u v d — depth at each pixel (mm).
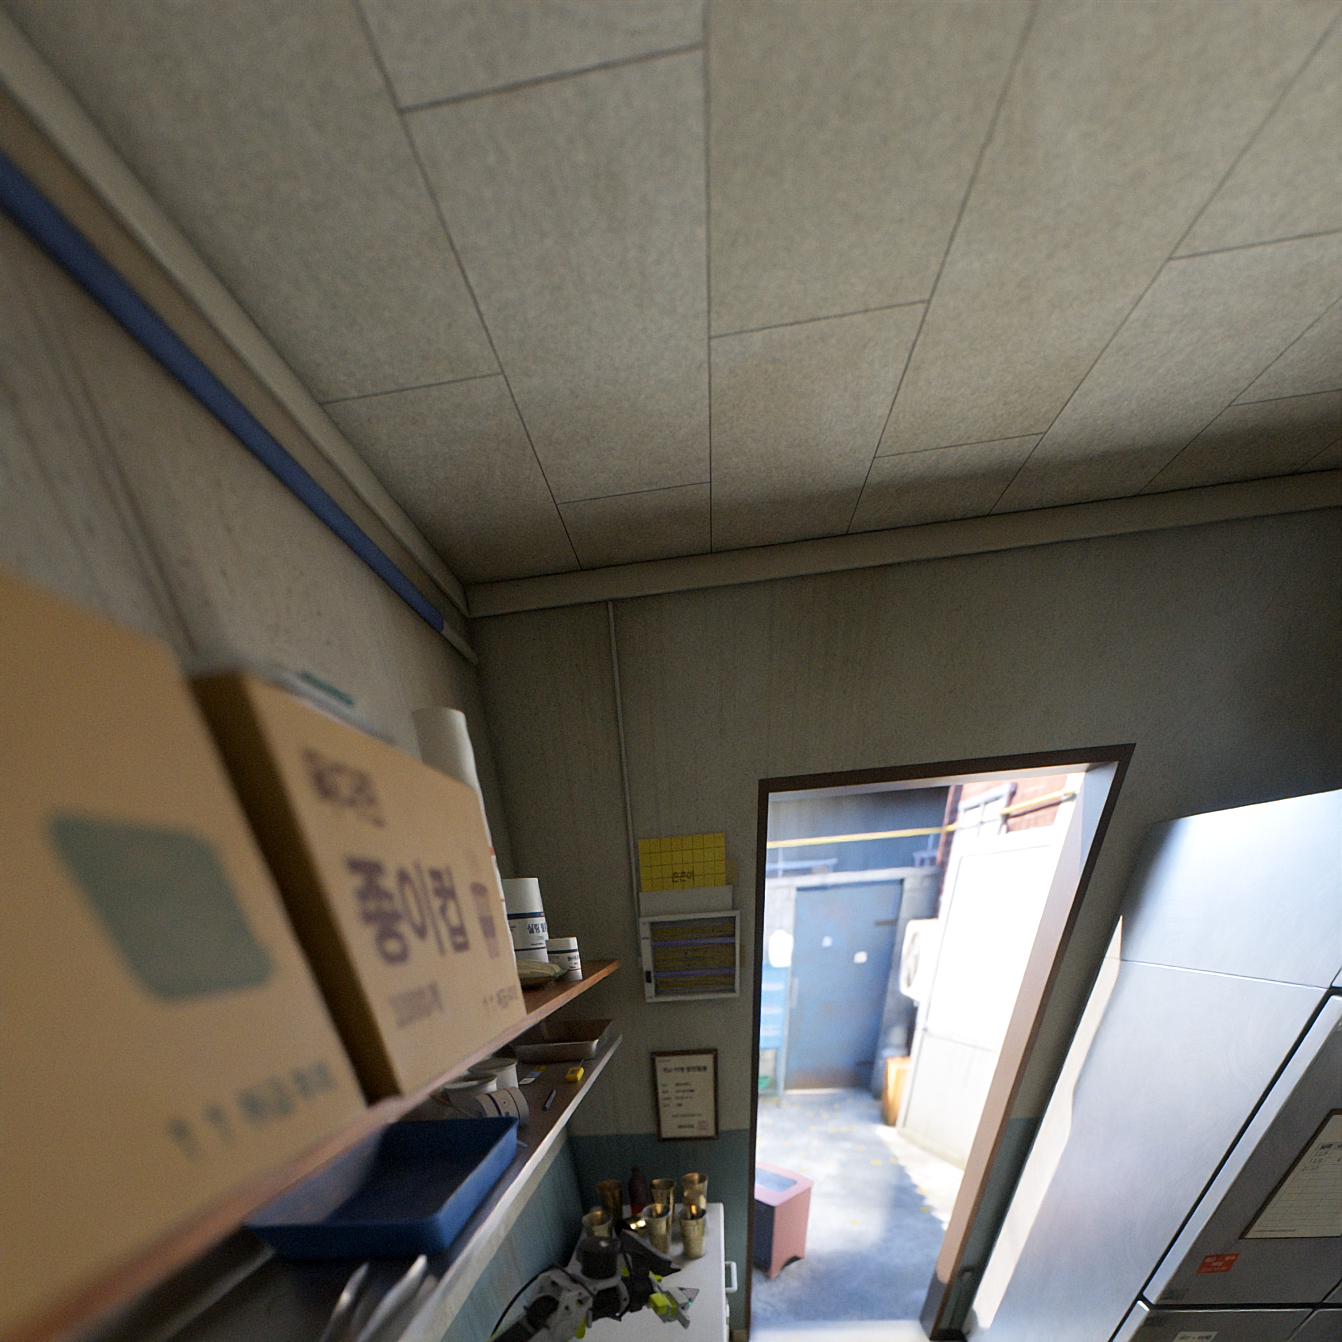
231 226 553
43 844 214
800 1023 5360
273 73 457
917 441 885
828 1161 4280
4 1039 202
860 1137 4655
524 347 692
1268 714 1229
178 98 467
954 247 620
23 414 433
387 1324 510
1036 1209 1836
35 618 214
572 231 578
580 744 1328
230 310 607
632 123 502
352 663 826
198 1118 277
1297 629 1151
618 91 482
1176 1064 1269
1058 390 812
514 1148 824
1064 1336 1696
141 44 437
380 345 677
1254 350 772
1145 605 1143
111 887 238
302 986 349
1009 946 3231
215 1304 556
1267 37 480
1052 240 620
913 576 1137
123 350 508
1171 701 1226
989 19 458
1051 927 1556
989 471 962
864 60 475
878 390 790
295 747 333
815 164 540
